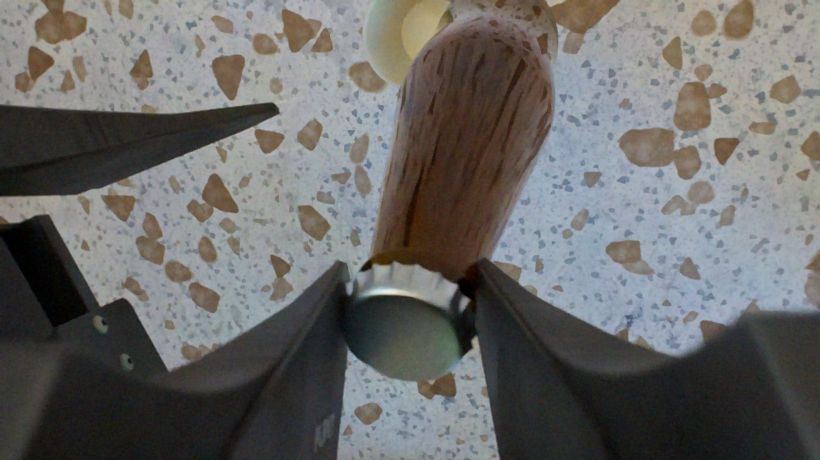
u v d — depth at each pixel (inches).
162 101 18.03
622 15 14.14
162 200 19.22
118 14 17.46
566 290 16.74
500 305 4.32
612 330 16.79
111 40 17.80
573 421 2.71
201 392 2.12
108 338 7.27
